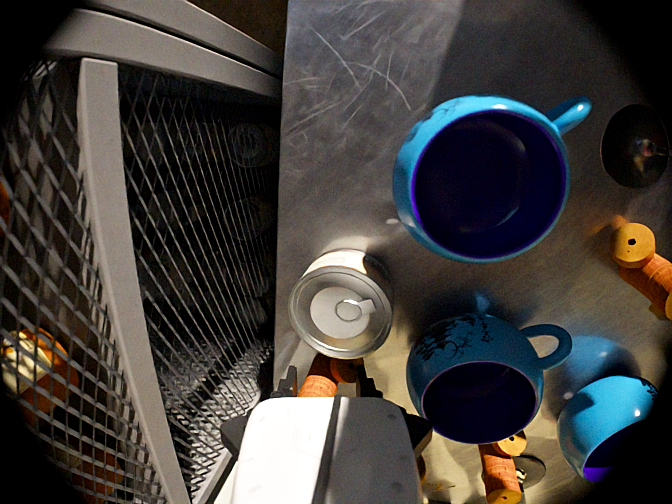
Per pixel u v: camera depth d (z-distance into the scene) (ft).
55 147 0.523
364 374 0.858
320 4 0.684
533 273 0.787
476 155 0.708
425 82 0.696
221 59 0.788
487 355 0.678
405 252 0.848
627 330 0.772
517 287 0.809
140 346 0.683
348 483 0.447
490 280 0.820
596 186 0.680
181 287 1.938
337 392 1.078
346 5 0.674
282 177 0.854
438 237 0.748
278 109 3.588
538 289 0.798
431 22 0.648
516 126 0.644
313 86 0.755
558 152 0.505
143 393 0.709
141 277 1.838
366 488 0.438
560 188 0.536
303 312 0.841
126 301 0.624
